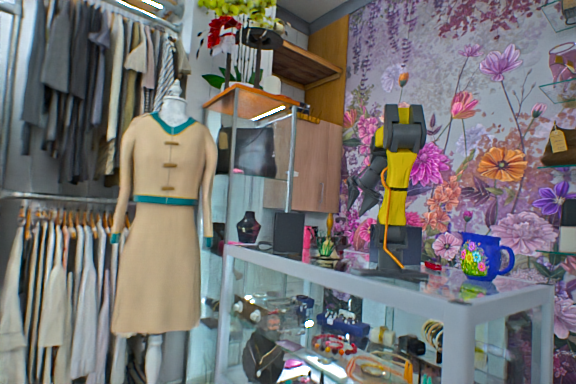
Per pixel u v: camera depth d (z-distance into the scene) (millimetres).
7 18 1693
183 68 1679
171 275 1314
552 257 1547
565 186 1534
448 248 1920
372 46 2483
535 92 1658
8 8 1440
